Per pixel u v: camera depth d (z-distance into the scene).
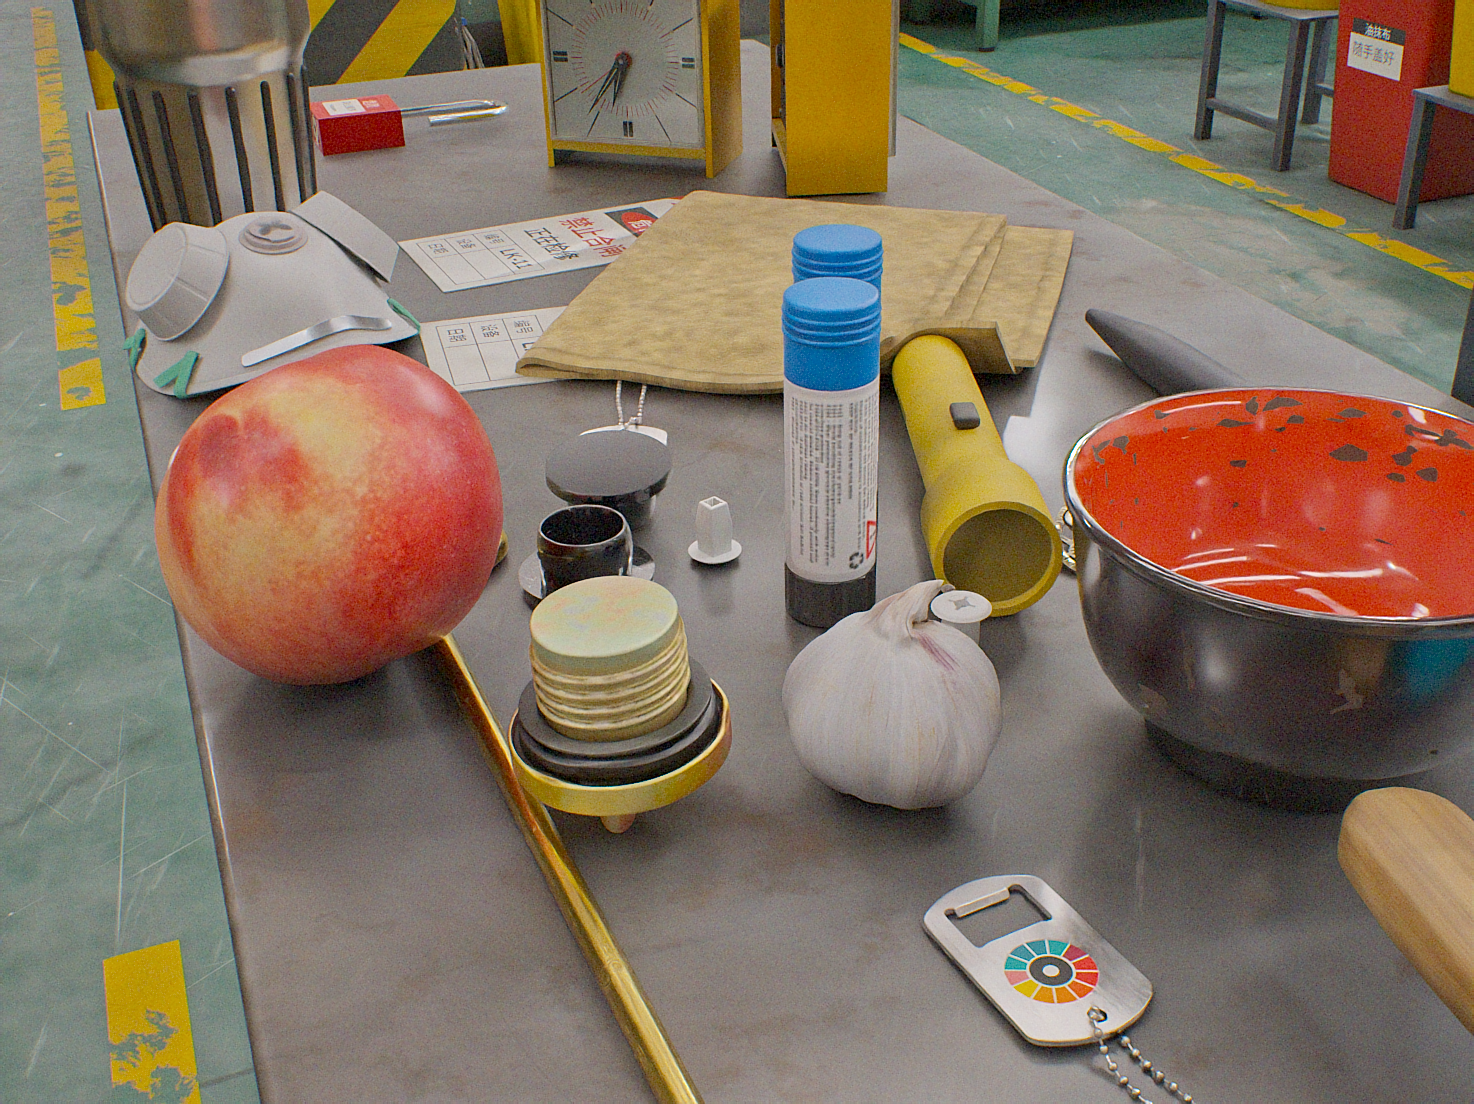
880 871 0.367
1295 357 0.619
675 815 0.386
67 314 3.101
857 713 0.363
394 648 0.403
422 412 0.397
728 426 0.576
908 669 0.366
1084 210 0.781
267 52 0.650
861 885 0.363
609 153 0.886
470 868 0.371
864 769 0.366
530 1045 0.324
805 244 0.455
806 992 0.334
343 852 0.377
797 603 0.457
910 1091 0.311
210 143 0.658
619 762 0.361
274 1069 0.320
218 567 0.385
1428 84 3.356
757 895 0.361
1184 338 0.638
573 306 0.646
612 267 0.680
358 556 0.382
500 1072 0.318
